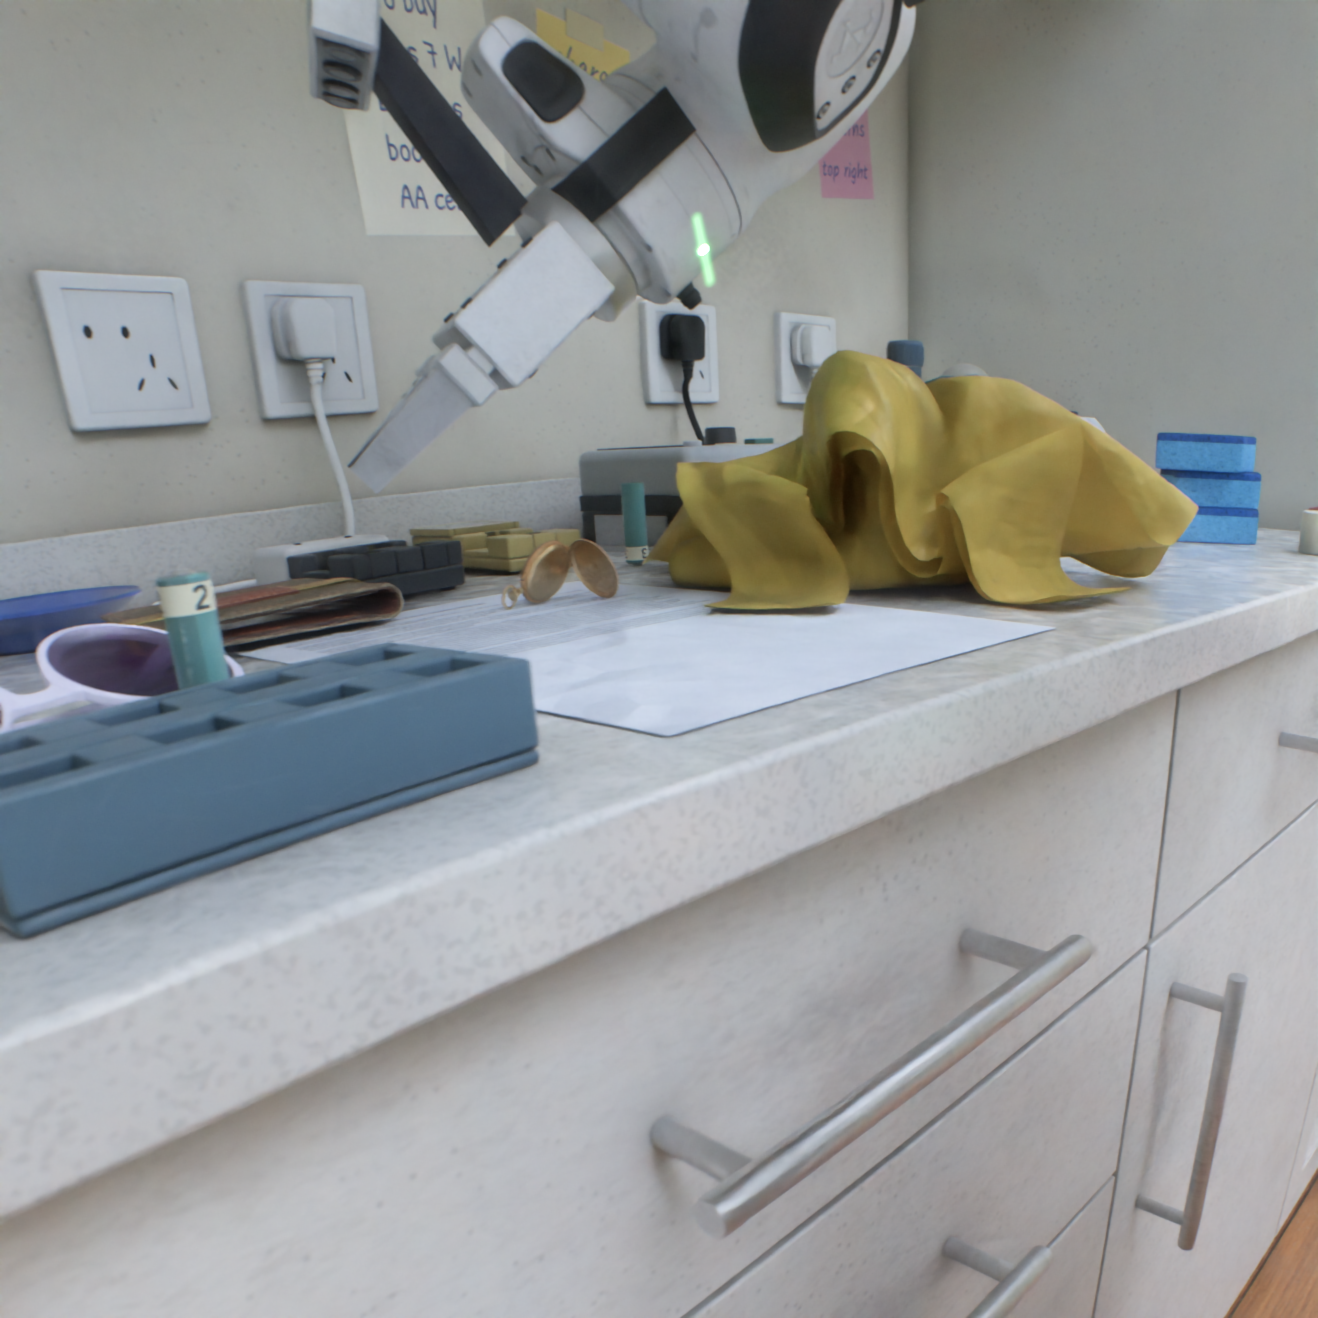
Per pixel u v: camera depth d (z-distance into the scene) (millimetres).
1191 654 458
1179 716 532
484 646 412
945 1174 465
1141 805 523
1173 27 832
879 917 368
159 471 610
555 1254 291
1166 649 435
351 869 203
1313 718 737
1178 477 775
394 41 381
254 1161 212
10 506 554
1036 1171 548
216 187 582
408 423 427
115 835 185
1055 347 1014
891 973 384
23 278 526
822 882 338
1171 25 833
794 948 336
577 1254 298
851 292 1023
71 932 180
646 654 382
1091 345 991
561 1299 298
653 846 243
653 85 407
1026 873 445
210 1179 206
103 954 172
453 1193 257
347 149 630
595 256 431
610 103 402
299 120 604
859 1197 412
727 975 315
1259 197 845
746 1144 345
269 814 209
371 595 493
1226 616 480
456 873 204
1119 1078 608
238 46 567
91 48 519
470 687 240
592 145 405
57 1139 157
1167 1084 687
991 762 348
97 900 186
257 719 209
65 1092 156
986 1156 493
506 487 791
